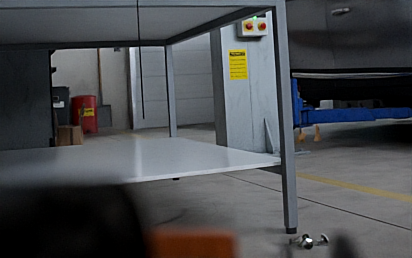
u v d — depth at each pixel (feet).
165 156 6.396
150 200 7.467
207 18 6.828
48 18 5.915
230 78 11.396
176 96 23.976
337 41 13.122
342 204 6.438
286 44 5.376
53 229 0.346
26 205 0.371
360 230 5.218
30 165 6.106
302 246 4.831
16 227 0.326
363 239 4.901
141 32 7.910
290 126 5.343
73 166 5.865
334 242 0.831
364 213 5.894
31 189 0.322
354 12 12.293
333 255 0.867
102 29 7.246
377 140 13.005
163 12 6.079
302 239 5.080
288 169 5.310
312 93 14.427
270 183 8.255
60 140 13.508
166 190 8.189
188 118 24.052
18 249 0.326
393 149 11.103
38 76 9.041
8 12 5.308
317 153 11.435
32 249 0.325
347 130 16.315
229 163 5.469
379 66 11.673
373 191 7.035
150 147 7.572
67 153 7.293
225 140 11.381
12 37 7.415
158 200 7.440
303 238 4.770
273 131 11.724
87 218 0.431
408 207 5.974
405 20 10.720
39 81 9.043
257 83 11.636
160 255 0.769
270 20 11.846
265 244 5.006
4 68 8.826
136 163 5.880
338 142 13.233
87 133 22.111
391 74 11.277
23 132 8.890
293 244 4.937
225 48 11.392
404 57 10.958
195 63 24.493
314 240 4.992
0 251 0.294
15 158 6.920
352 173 8.592
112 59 23.601
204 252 0.785
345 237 0.804
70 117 22.751
